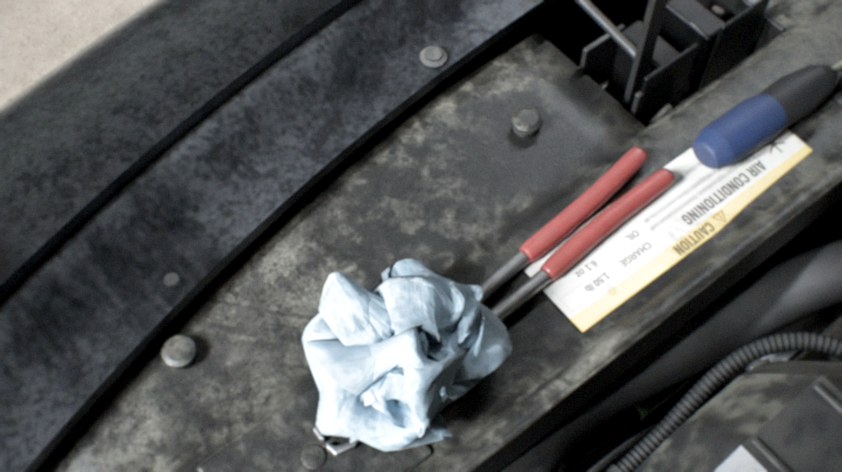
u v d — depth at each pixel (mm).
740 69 707
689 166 659
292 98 657
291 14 666
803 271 698
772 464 487
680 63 690
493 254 627
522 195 660
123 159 608
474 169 671
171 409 587
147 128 620
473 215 652
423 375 501
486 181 666
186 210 624
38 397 569
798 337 574
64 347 582
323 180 668
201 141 631
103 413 587
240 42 655
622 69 739
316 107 664
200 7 689
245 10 674
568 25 1098
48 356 578
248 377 597
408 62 688
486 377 585
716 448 507
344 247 641
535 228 637
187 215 623
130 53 671
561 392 565
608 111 695
